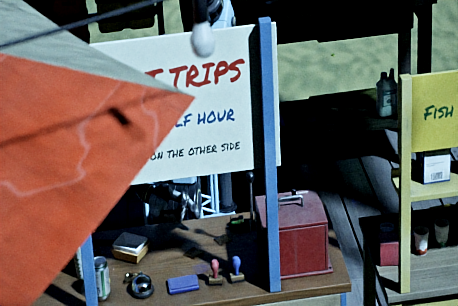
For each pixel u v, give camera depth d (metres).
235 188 6.224
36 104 1.714
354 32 5.930
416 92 3.499
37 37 1.389
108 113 1.747
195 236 3.981
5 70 1.752
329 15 5.845
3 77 1.738
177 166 3.495
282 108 6.495
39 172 1.605
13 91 1.721
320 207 3.731
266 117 3.431
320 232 3.664
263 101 3.412
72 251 1.506
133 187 3.966
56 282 3.789
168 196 3.961
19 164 1.605
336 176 6.257
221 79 3.416
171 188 4.279
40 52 1.915
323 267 3.709
